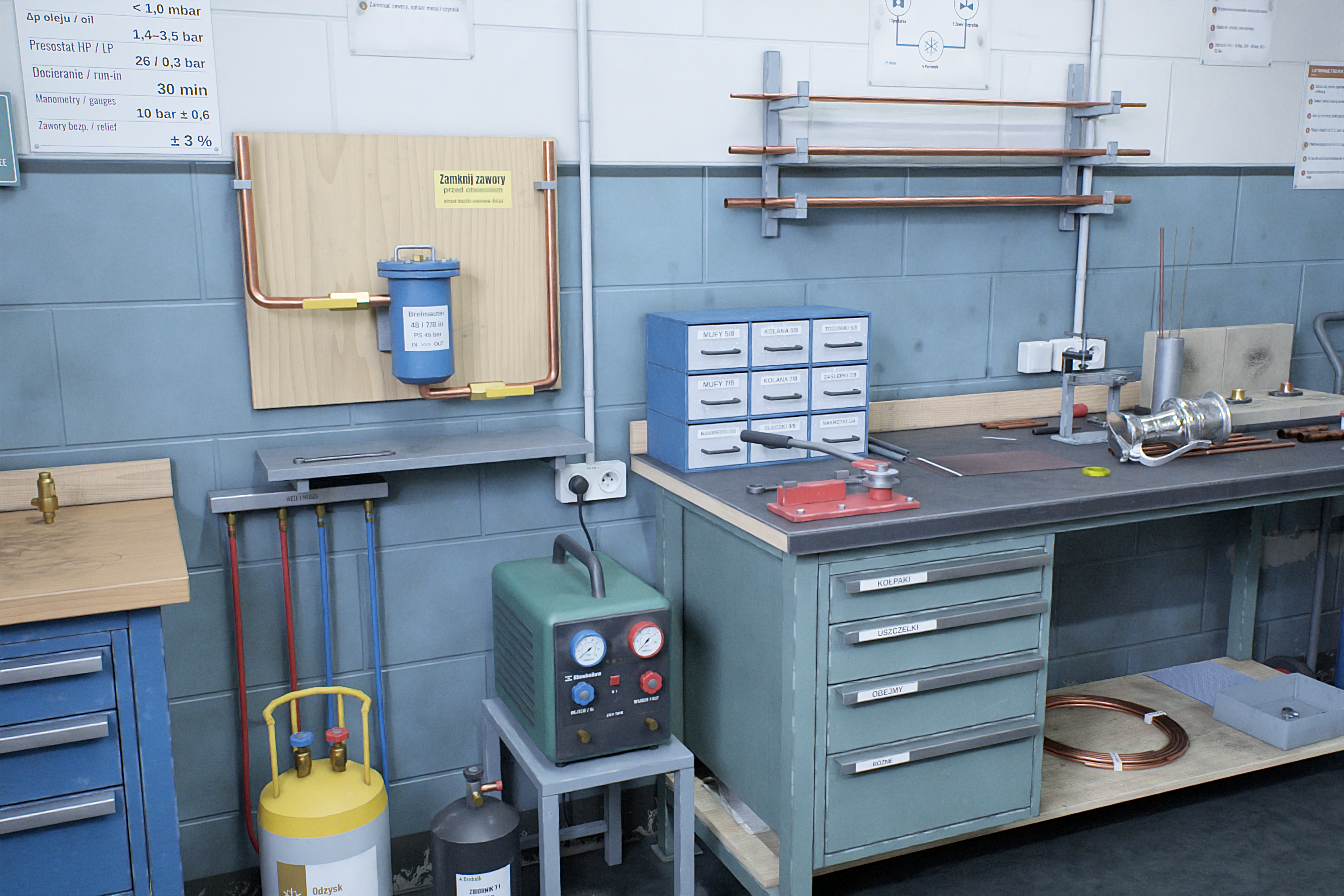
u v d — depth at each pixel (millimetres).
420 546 2531
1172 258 3178
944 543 2224
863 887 2664
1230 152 3190
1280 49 3192
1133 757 2783
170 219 2240
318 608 2471
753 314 2551
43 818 1820
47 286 2183
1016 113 2913
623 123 2540
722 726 2553
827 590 2145
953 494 2295
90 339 2224
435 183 2395
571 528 2655
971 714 2322
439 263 2272
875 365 2884
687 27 2558
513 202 2462
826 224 2767
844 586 2158
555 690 2218
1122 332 3157
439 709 2610
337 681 2513
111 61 2158
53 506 2107
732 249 2687
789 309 2658
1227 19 3105
